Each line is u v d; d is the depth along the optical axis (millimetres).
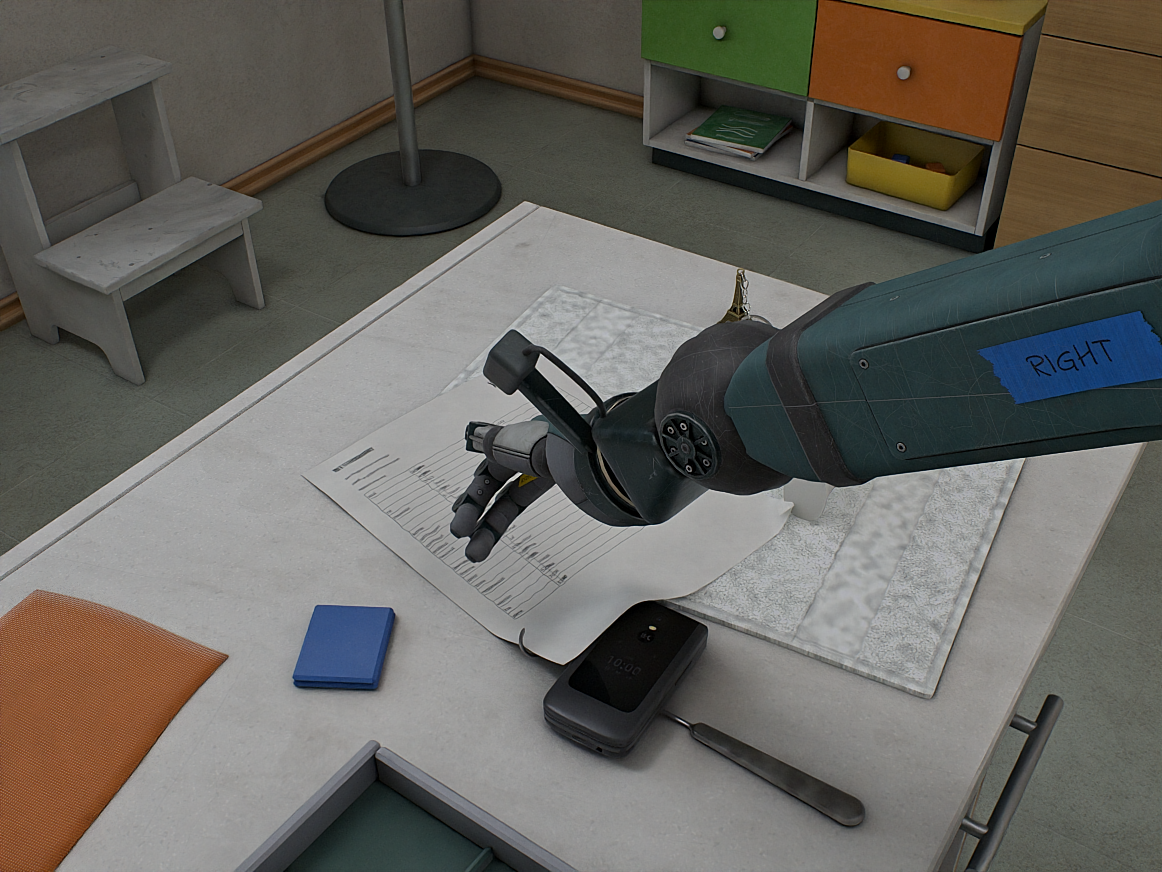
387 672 731
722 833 643
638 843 639
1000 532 820
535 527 822
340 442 905
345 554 811
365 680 716
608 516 598
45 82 2372
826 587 776
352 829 640
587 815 652
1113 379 366
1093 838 1612
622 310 1033
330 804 634
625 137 3308
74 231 2567
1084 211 2418
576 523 825
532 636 746
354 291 2706
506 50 3563
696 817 650
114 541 824
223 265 2639
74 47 2533
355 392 953
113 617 767
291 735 696
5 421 2351
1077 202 2416
